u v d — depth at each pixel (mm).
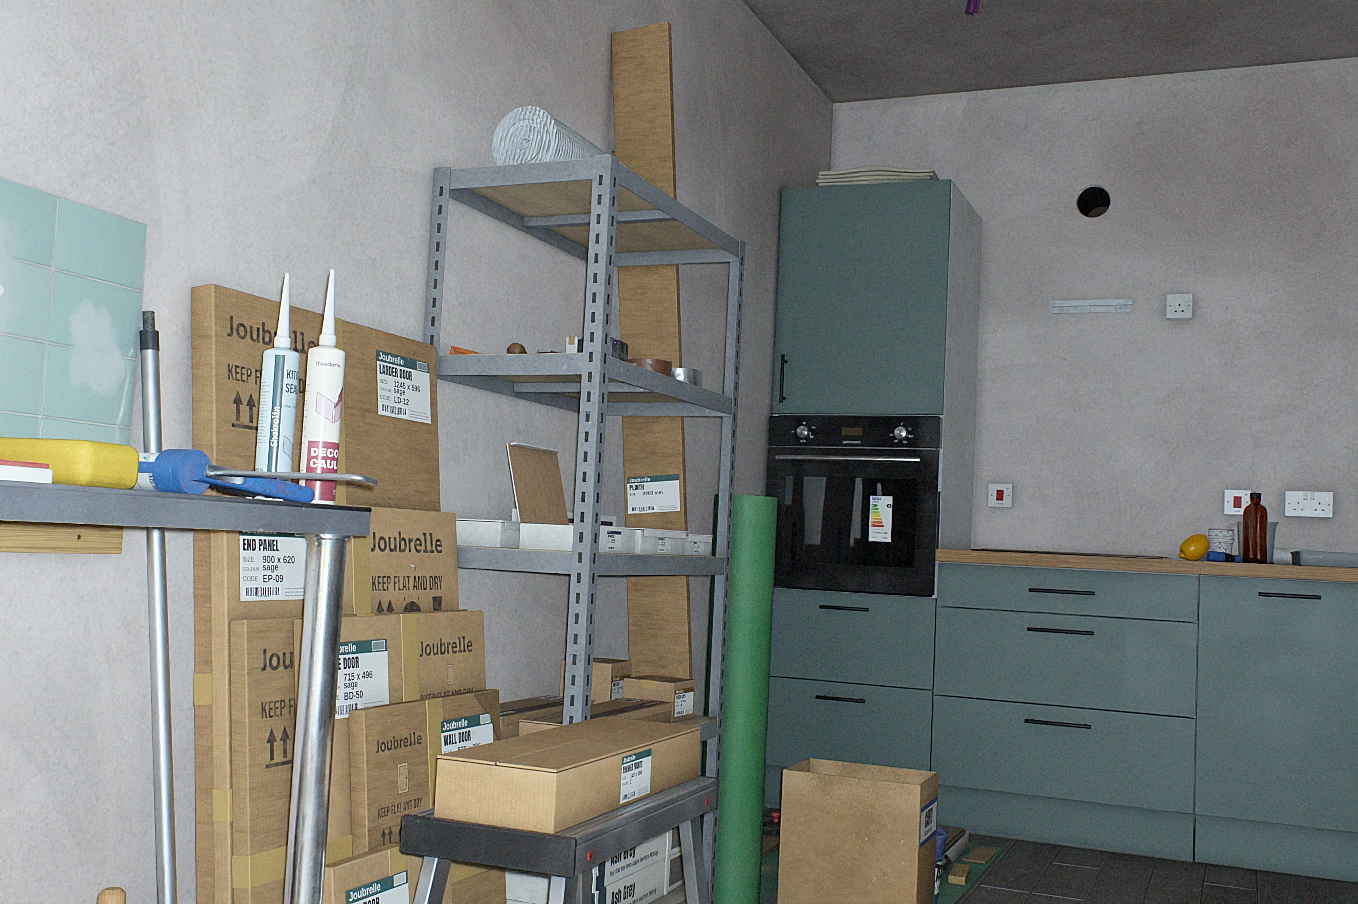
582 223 2957
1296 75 4579
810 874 3090
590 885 2378
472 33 2817
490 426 2911
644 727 2261
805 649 4487
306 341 2261
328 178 2387
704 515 4067
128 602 1977
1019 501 4822
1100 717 4102
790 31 4527
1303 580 3932
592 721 2305
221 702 1971
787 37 4581
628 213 2907
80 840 1903
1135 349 4709
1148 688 4055
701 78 3984
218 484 1612
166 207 2032
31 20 1803
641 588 3256
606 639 3458
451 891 2230
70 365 1861
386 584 2358
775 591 4546
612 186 2539
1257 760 3921
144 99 1988
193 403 2058
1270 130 4597
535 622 3111
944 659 4303
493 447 2924
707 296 4059
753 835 3155
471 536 2636
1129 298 4732
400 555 2405
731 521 3156
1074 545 4734
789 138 4748
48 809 1851
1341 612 3868
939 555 4297
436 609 2494
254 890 1938
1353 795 3816
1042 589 4160
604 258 2519
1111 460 4709
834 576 4443
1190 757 3992
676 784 2209
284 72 2274
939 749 4285
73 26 1867
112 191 1936
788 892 3106
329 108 2386
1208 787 3966
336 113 2404
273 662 2021
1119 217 4769
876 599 4406
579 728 2211
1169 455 4635
